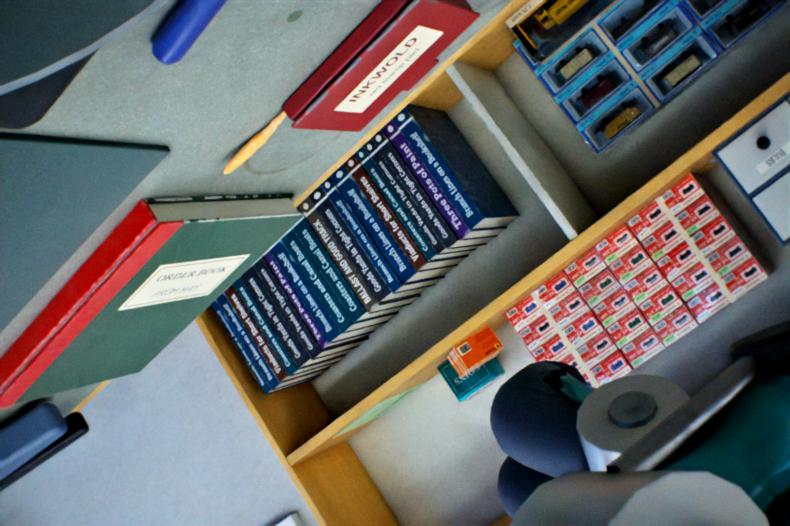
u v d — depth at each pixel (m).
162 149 0.471
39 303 0.552
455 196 1.740
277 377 1.963
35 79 0.280
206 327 2.017
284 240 1.931
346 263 1.869
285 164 0.590
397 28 0.477
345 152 0.633
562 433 0.076
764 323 1.699
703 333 1.754
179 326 0.689
